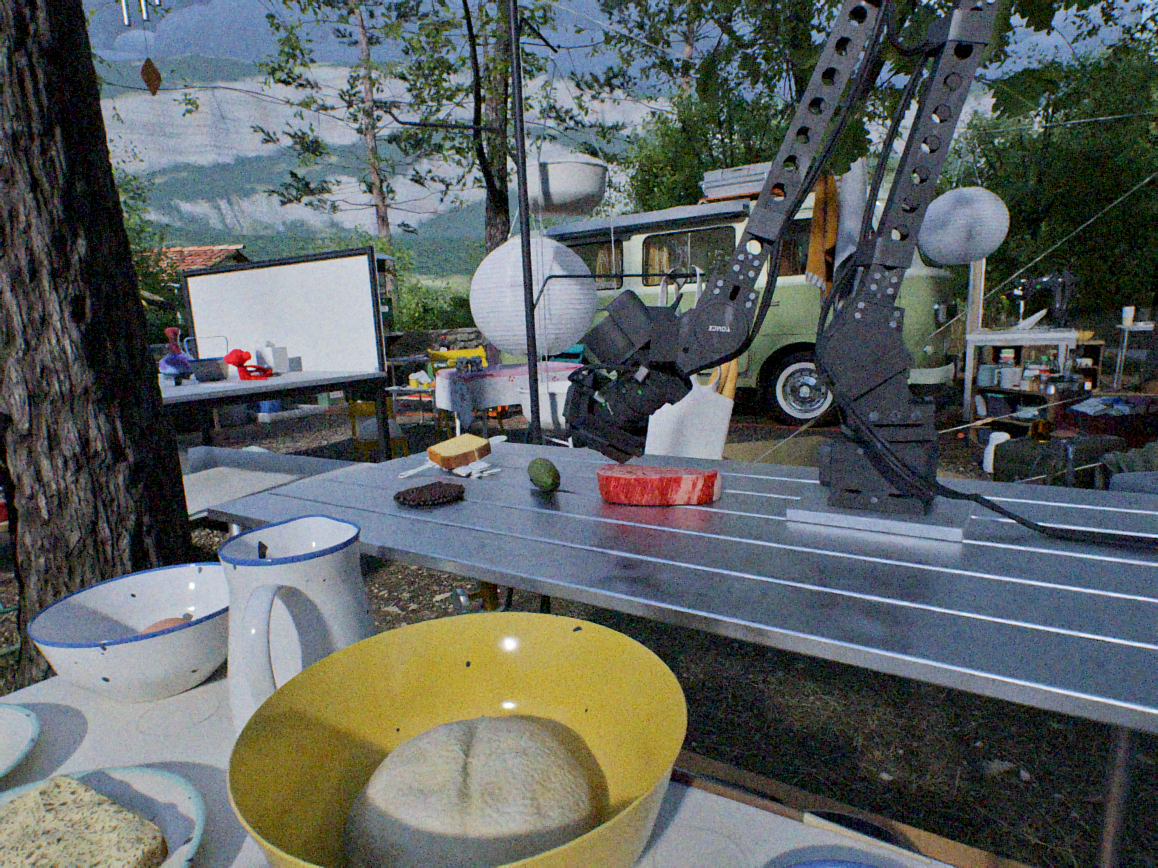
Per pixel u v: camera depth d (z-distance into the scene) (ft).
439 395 13.965
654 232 19.970
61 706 1.945
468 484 2.988
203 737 1.764
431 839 1.100
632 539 2.152
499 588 8.490
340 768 1.385
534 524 2.358
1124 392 23.093
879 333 2.103
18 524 5.588
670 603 1.662
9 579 9.619
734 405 24.216
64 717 1.888
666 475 2.492
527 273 4.979
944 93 2.021
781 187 2.238
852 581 1.746
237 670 1.593
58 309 5.338
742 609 1.611
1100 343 22.783
